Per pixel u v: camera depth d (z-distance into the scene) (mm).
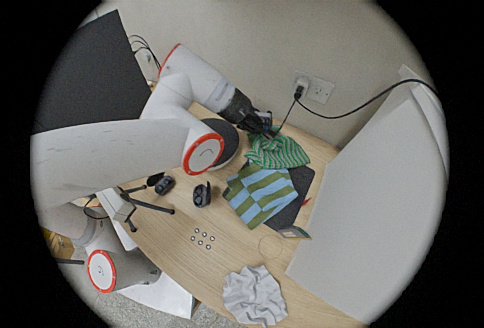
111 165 108
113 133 111
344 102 328
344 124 377
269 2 225
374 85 243
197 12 314
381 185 134
